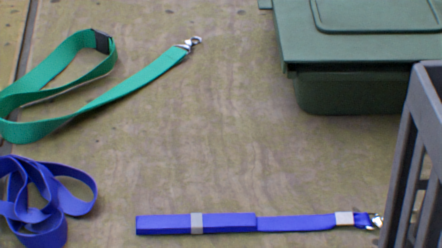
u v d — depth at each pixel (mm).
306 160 756
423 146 504
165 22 940
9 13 943
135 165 745
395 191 566
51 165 717
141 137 776
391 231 604
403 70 760
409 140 555
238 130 789
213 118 802
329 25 784
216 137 779
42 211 671
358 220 689
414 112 517
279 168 747
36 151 757
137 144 768
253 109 815
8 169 708
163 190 720
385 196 721
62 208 677
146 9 961
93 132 781
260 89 842
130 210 699
